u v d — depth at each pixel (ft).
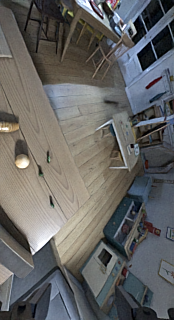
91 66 5.831
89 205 4.710
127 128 4.750
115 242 4.393
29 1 3.270
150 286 2.886
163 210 5.441
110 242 5.054
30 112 1.114
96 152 5.329
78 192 1.480
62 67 4.317
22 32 3.109
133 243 4.019
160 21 4.931
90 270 3.750
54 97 3.944
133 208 5.896
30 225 1.012
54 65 4.032
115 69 8.207
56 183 1.268
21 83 1.052
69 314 1.096
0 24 0.873
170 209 5.221
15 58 1.005
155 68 6.331
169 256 3.384
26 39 3.219
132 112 9.537
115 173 6.368
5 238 0.739
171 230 4.174
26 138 1.071
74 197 1.427
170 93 6.326
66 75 4.440
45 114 1.238
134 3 4.964
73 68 4.780
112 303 2.802
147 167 10.074
